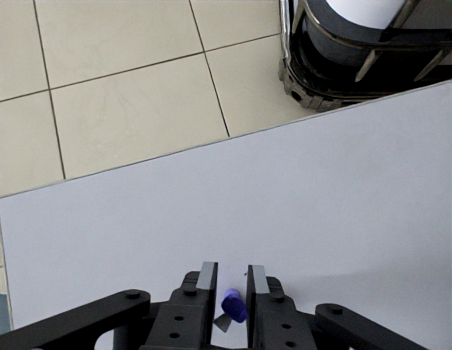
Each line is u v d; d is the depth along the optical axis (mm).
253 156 219
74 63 1081
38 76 1072
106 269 204
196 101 1051
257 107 1045
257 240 207
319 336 115
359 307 198
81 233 208
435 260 204
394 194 213
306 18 863
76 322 102
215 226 209
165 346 83
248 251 206
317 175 216
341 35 722
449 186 214
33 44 1097
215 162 218
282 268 203
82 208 212
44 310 199
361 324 111
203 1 1129
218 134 1027
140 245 207
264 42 1095
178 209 211
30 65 1081
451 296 199
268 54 1085
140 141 1023
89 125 1035
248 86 1061
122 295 122
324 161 218
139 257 205
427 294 200
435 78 928
